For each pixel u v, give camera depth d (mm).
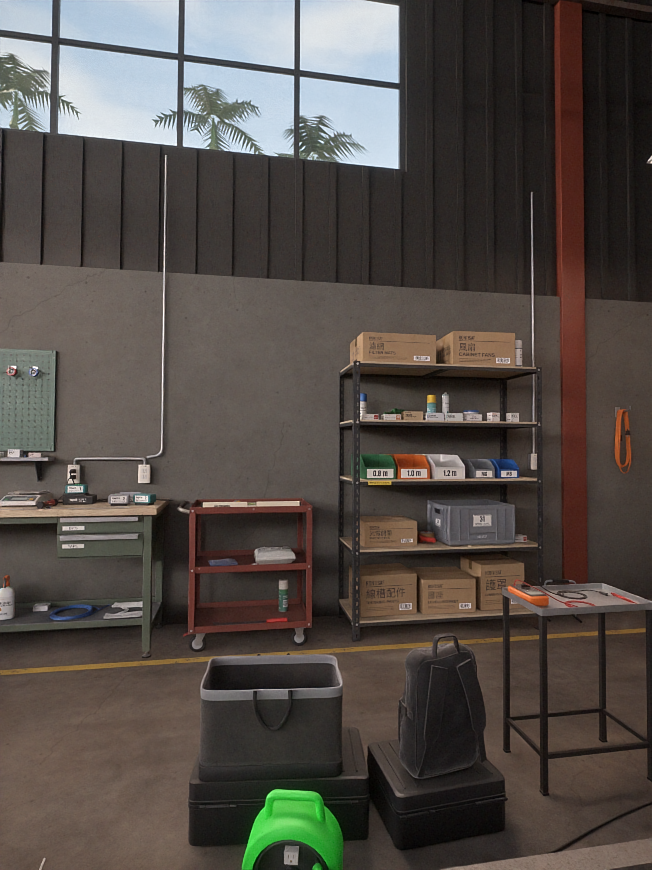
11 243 3306
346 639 3127
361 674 2647
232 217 3560
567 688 2504
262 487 3504
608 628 3341
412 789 1517
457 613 3266
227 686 1744
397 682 2559
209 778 1490
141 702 2346
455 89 3883
